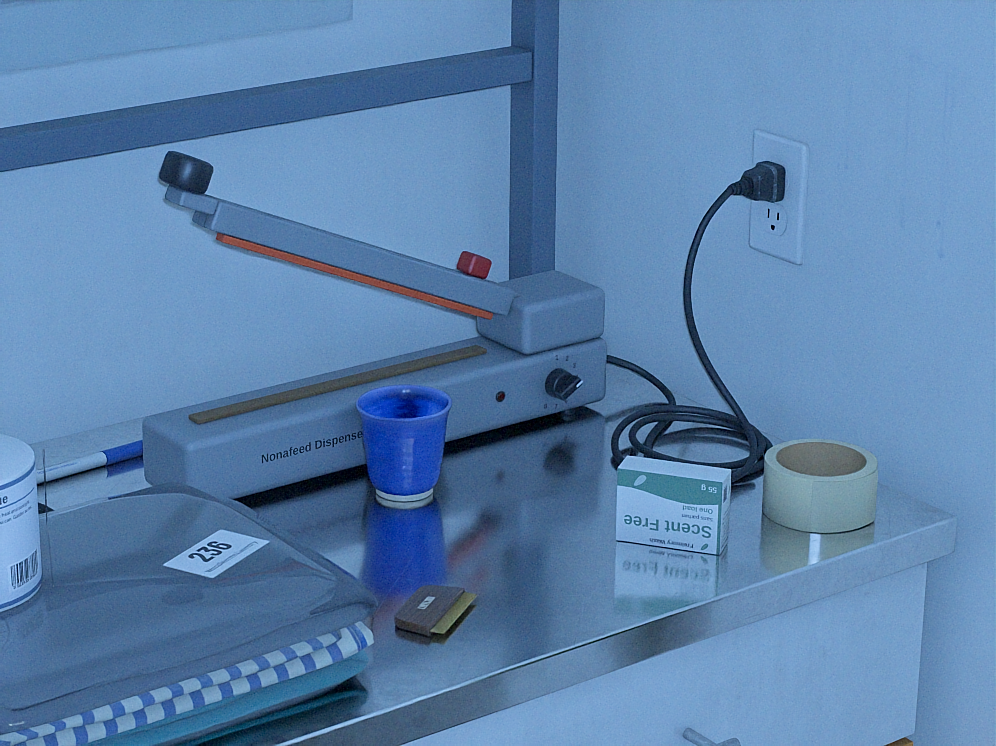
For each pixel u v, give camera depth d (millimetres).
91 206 2254
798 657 2095
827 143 2207
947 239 2113
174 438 2113
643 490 2062
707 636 1989
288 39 2332
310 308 2436
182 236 2322
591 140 2479
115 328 2306
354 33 2375
